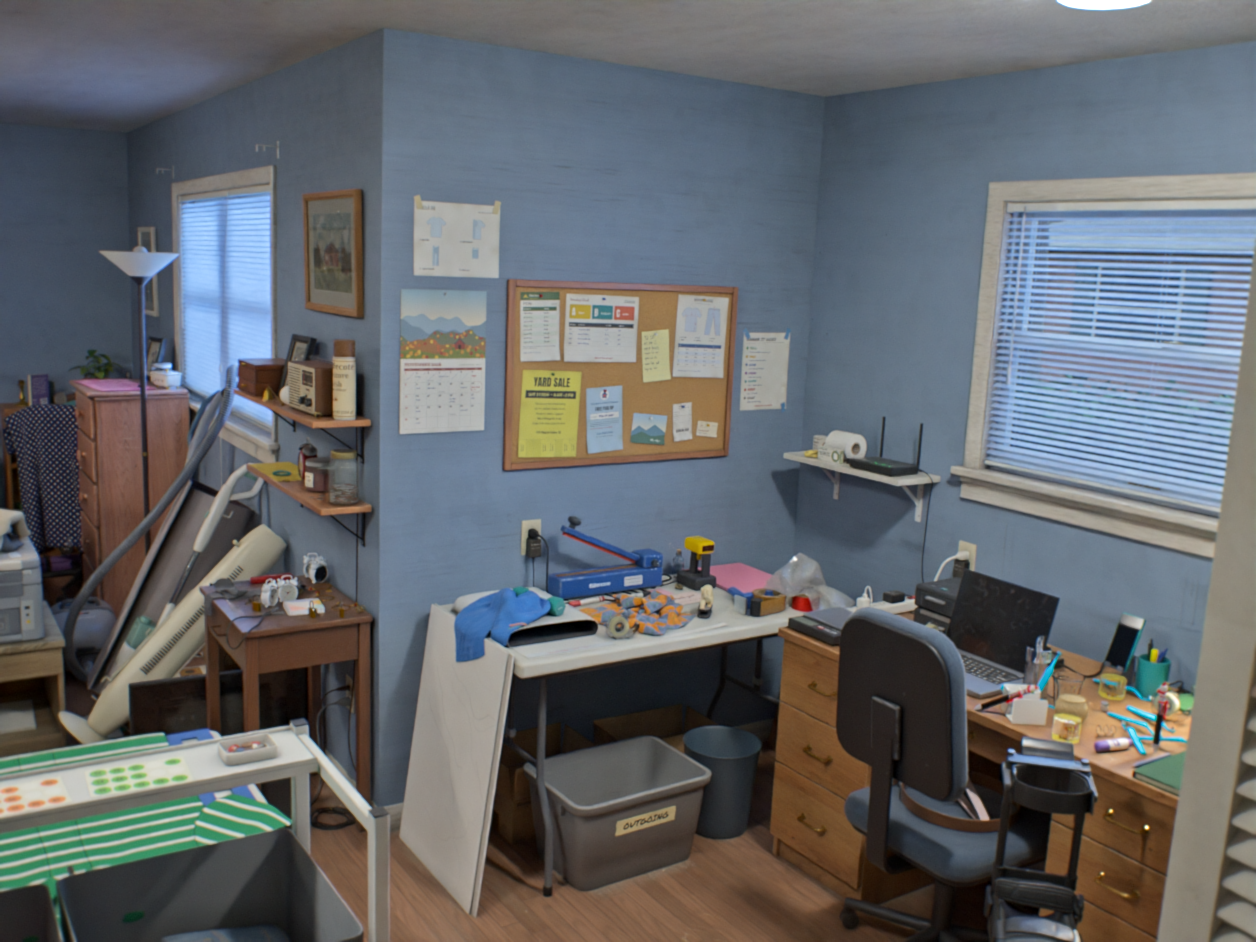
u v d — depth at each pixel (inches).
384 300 132.11
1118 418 127.14
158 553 174.31
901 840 111.85
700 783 136.83
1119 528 127.06
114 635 169.44
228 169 183.87
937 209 146.69
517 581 148.36
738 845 144.36
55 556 247.78
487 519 144.41
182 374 220.77
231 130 181.13
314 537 157.63
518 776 140.38
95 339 257.83
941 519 149.38
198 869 76.04
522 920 125.62
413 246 132.90
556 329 144.64
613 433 152.00
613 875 133.60
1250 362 40.48
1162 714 103.29
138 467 205.46
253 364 152.32
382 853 66.29
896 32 117.34
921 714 105.46
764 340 163.94
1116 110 124.64
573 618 130.89
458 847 129.29
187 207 210.29
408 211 131.84
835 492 165.47
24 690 176.38
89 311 256.14
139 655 158.75
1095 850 102.58
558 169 141.44
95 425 201.58
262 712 155.68
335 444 148.00
